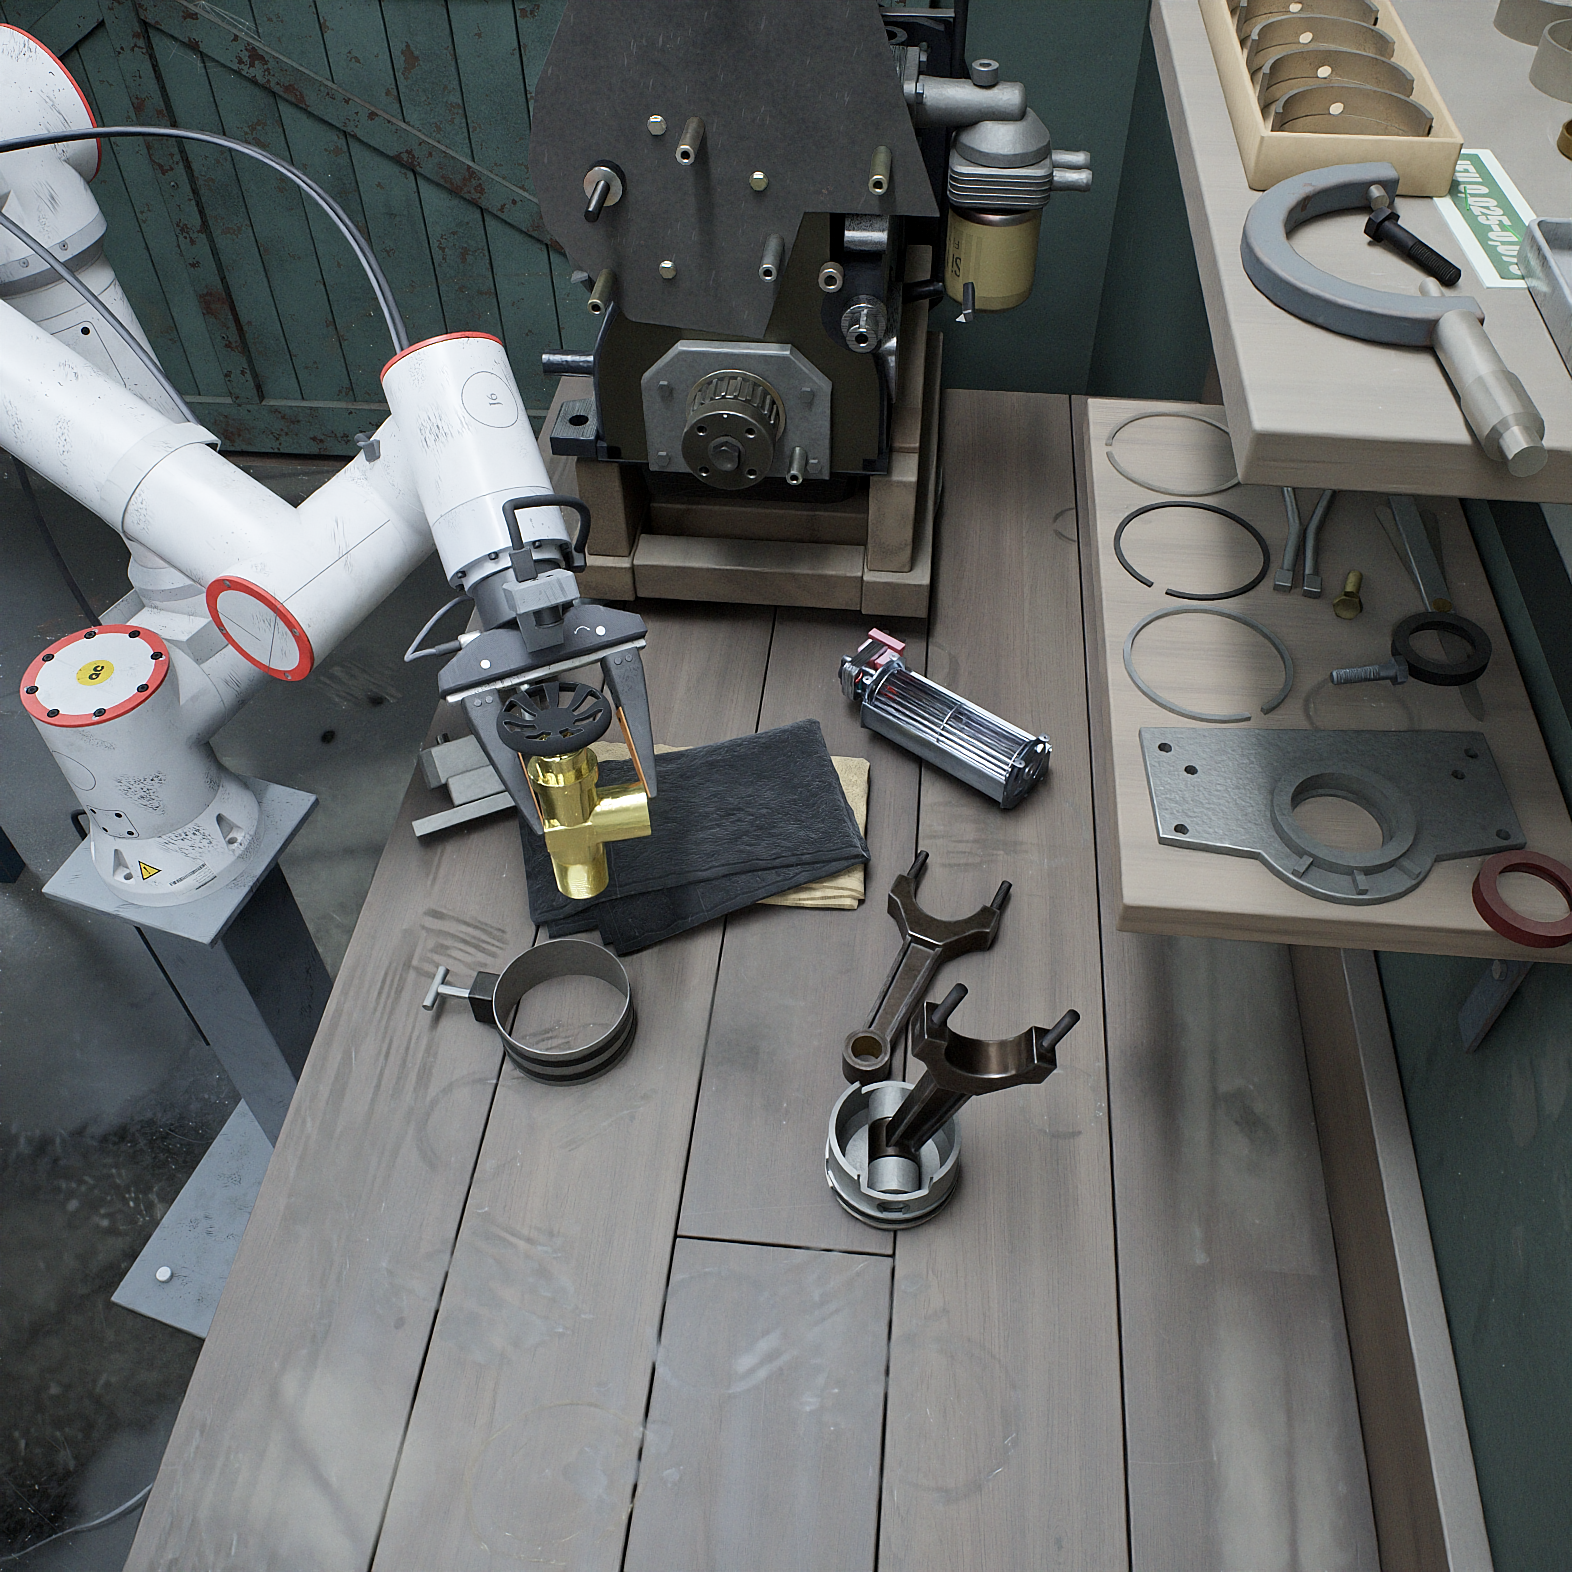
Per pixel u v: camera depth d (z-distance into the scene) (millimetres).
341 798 2285
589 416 1107
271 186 2456
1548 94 589
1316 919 602
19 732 2395
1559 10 611
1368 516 782
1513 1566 640
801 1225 869
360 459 909
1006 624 1231
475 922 1026
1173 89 611
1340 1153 861
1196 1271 845
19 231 875
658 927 1005
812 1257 855
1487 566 759
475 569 842
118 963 2074
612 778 1074
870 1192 838
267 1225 872
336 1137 912
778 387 1020
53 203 958
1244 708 684
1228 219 515
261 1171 1835
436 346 838
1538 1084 658
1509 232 505
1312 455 432
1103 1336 820
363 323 2647
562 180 930
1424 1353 721
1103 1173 889
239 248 2554
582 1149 905
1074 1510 757
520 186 2413
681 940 1013
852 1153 887
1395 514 776
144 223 2533
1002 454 1398
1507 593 731
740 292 978
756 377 1010
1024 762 1039
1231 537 771
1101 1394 798
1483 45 626
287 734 2382
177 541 855
